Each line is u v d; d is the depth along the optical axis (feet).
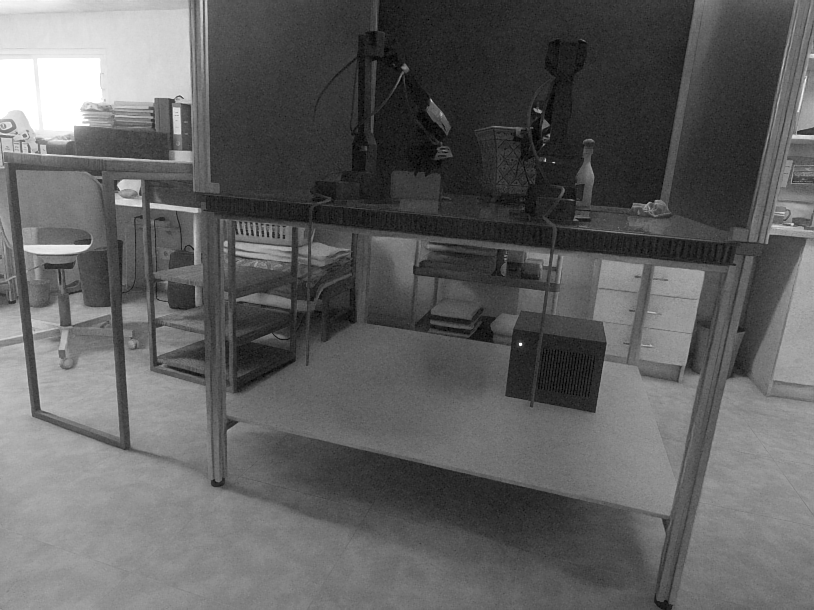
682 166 6.540
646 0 6.840
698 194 5.496
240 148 5.271
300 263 9.805
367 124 4.776
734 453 6.855
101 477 5.451
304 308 9.472
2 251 10.862
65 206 7.749
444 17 7.634
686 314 8.897
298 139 6.329
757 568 4.771
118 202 10.302
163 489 5.328
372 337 8.128
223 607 3.976
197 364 8.039
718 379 3.758
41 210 7.631
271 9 5.455
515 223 3.831
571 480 4.611
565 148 4.345
